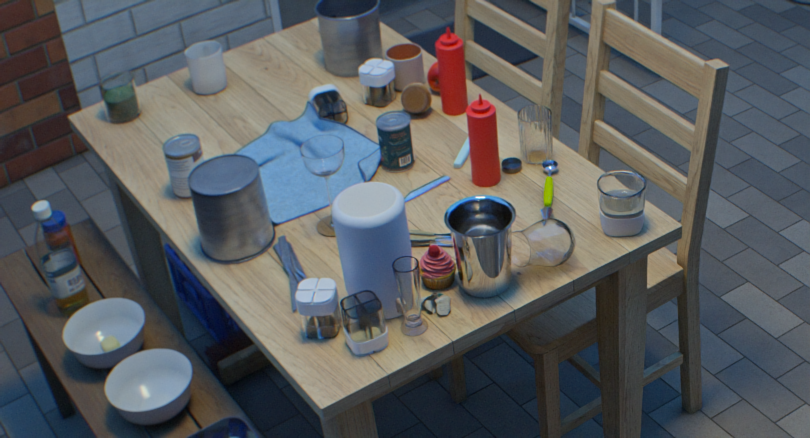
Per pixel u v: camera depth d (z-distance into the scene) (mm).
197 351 3149
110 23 3654
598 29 2621
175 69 3901
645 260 2393
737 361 3130
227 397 2367
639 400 2643
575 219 2336
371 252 2028
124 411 2240
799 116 3959
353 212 2002
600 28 2615
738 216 3565
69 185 3705
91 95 3746
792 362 3129
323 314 2054
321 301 2038
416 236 2270
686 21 4421
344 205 2016
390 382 2048
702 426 2968
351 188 2050
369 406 2118
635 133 3876
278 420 2973
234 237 2209
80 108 3744
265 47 2836
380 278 2068
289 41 2855
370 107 2629
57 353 2456
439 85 2632
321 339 2094
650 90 4065
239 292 2184
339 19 2615
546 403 2597
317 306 2042
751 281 3356
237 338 3078
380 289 2083
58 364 2432
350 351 2073
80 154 3832
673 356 2849
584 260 2248
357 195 2036
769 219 3557
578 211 2354
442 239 2268
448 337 2100
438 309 2130
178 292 3278
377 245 2022
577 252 2264
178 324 3028
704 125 2468
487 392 3046
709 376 3091
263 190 2229
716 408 3011
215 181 2179
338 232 2024
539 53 2825
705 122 2463
